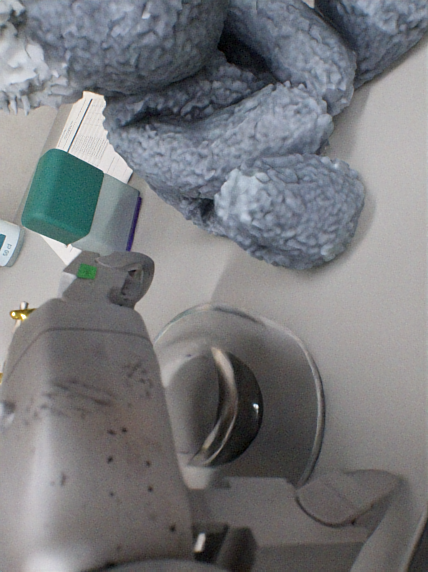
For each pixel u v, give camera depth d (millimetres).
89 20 170
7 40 173
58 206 344
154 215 377
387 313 191
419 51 222
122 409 98
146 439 96
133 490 87
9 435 94
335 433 192
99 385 100
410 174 204
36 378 99
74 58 183
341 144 242
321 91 218
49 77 185
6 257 634
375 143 225
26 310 253
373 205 214
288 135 210
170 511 89
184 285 312
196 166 224
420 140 206
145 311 339
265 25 224
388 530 164
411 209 198
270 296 246
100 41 176
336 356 203
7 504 84
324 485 134
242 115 216
